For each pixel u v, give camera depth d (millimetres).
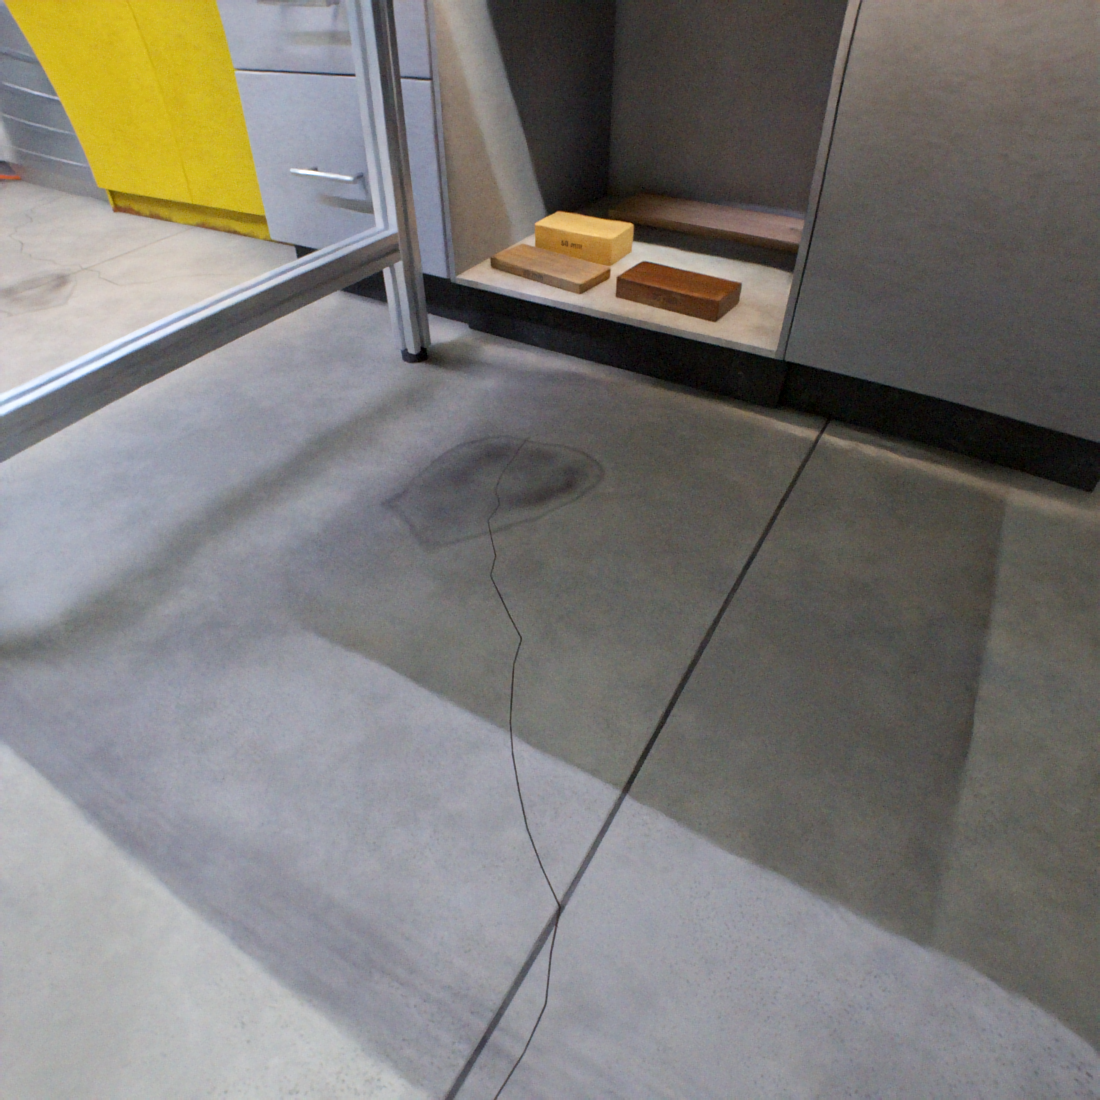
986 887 546
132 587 805
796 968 505
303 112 1176
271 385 1161
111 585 807
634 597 792
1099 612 772
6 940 518
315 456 1005
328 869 563
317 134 1189
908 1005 484
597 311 1117
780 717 672
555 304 1150
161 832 582
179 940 517
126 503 923
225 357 1238
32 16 1639
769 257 1292
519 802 607
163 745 647
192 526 887
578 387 1157
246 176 1579
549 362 1224
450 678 707
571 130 1382
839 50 760
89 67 1635
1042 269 777
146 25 1472
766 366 1069
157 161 1703
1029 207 751
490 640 744
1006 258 790
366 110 970
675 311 1104
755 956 513
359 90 957
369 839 582
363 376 1184
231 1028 473
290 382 1168
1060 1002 489
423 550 853
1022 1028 476
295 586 806
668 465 988
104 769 626
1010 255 786
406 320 1165
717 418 1082
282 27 1098
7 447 686
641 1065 459
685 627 758
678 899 545
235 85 1441
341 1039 470
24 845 570
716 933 526
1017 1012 482
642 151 1507
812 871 561
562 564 834
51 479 966
